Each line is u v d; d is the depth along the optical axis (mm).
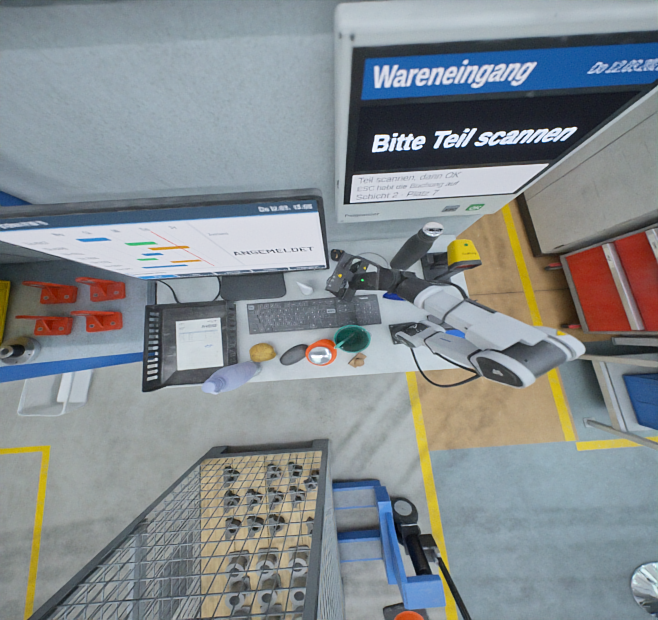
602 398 1449
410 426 1423
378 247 709
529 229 1634
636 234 1086
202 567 1175
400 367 642
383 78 221
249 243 387
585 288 1330
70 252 375
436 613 1247
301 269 566
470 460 1386
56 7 188
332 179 423
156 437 1417
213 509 1223
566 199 1333
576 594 1260
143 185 405
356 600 1259
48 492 1362
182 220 300
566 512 1333
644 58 218
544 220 1480
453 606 1251
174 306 651
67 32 203
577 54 211
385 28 186
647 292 1071
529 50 206
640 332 1112
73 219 281
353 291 510
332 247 710
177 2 190
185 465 1387
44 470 1384
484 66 216
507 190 425
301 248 425
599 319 1278
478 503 1343
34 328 666
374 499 1275
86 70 232
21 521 1335
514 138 304
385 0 197
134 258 420
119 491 1362
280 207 284
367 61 206
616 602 1253
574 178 1278
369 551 1229
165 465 1387
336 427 1424
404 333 516
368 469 1379
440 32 190
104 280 648
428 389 1463
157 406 1450
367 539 1240
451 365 642
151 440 1414
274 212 295
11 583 1279
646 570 1267
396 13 182
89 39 209
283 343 655
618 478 1365
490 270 1611
